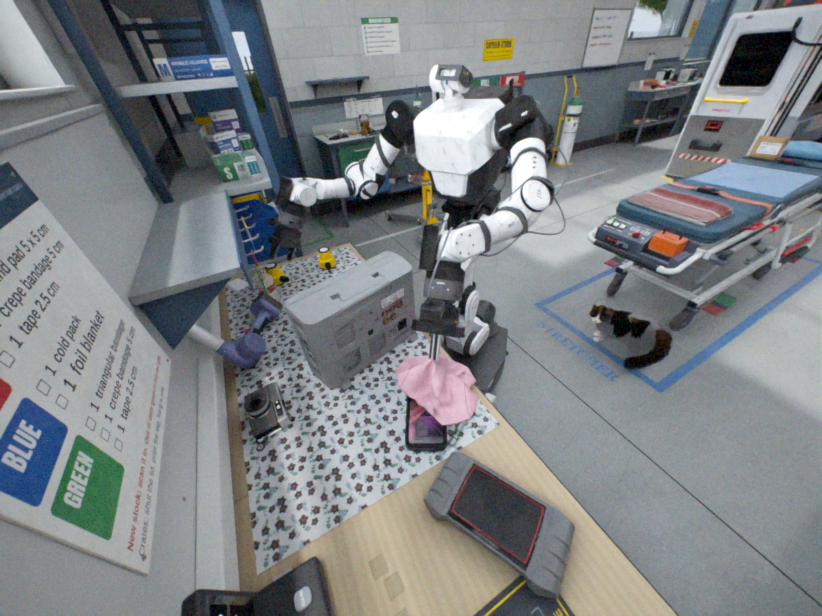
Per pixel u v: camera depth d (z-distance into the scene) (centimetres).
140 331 57.9
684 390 169.2
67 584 28.5
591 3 425.5
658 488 133.1
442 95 364.9
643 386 172.7
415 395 72.1
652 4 3859.3
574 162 510.1
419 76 367.2
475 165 95.9
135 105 138.2
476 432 68.0
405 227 353.4
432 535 54.0
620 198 381.6
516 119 83.9
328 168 364.2
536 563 47.1
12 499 26.4
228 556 50.0
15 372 31.0
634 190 399.2
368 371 83.2
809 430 148.4
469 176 101.3
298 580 47.7
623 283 247.2
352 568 51.1
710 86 368.0
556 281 254.8
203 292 66.5
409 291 82.5
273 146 345.5
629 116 581.1
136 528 38.6
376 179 119.4
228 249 72.2
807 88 325.1
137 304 60.0
